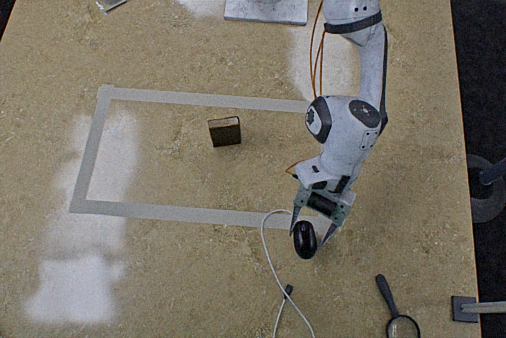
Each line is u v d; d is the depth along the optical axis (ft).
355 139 2.587
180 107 4.113
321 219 3.693
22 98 4.183
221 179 3.842
